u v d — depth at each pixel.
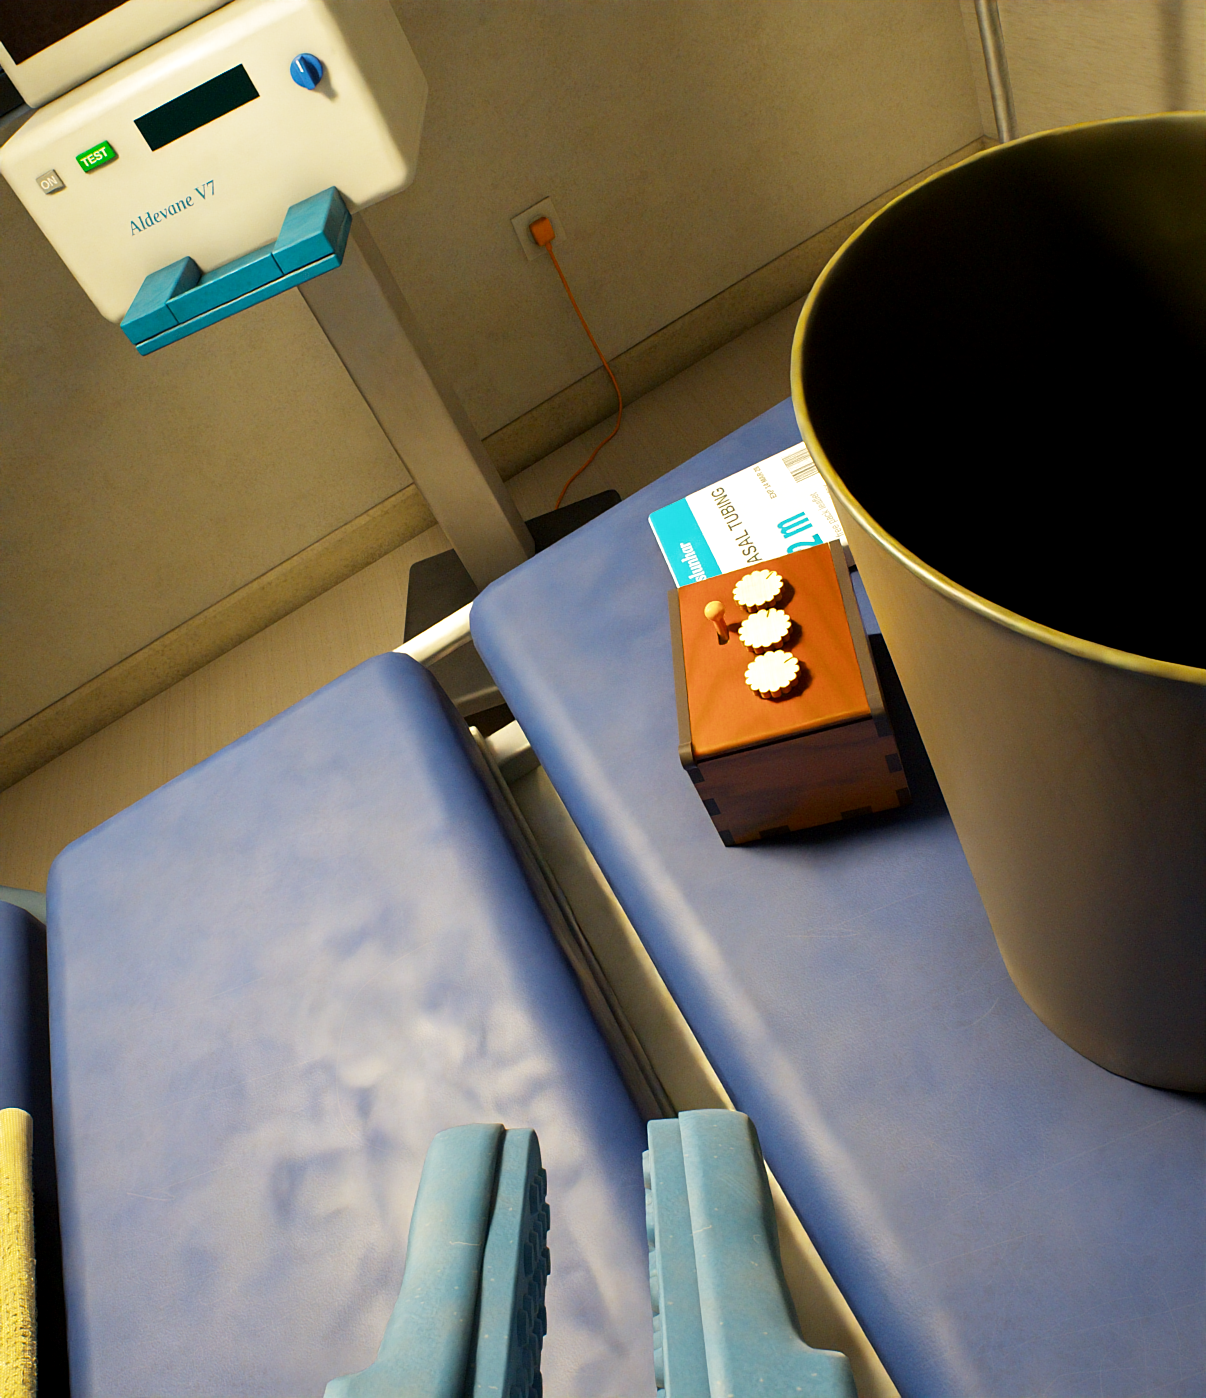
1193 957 0.321
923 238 0.392
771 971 0.541
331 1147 0.571
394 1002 0.618
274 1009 0.649
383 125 1.123
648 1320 0.455
